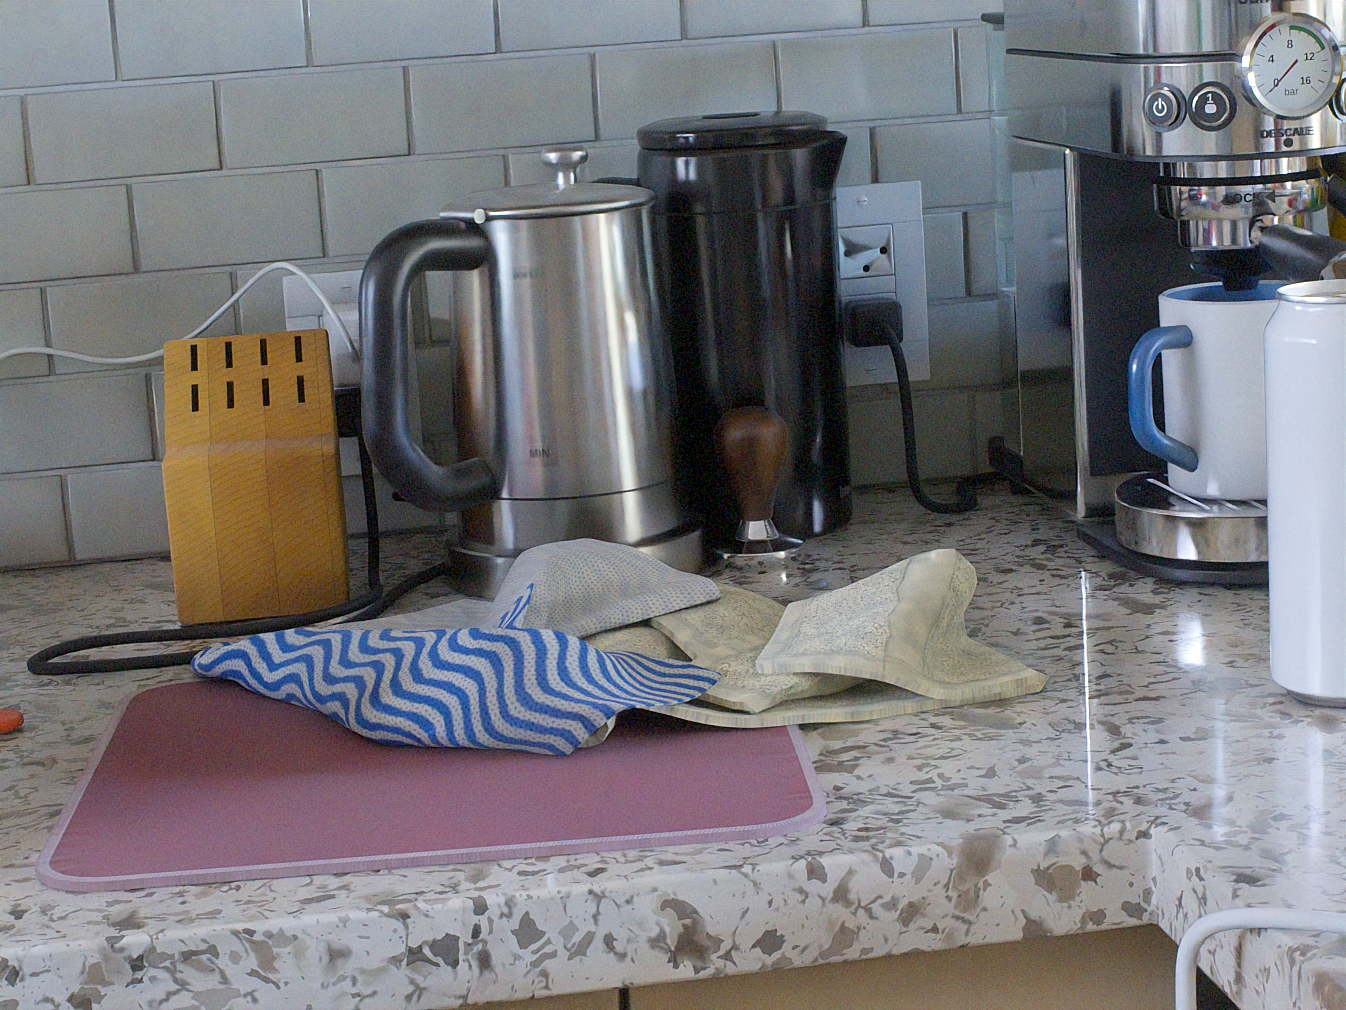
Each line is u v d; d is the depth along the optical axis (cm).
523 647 109.4
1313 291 111.1
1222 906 90.7
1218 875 91.6
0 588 148.4
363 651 115.3
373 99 150.8
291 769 109.5
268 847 99.8
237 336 143.2
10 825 105.8
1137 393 129.6
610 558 124.4
